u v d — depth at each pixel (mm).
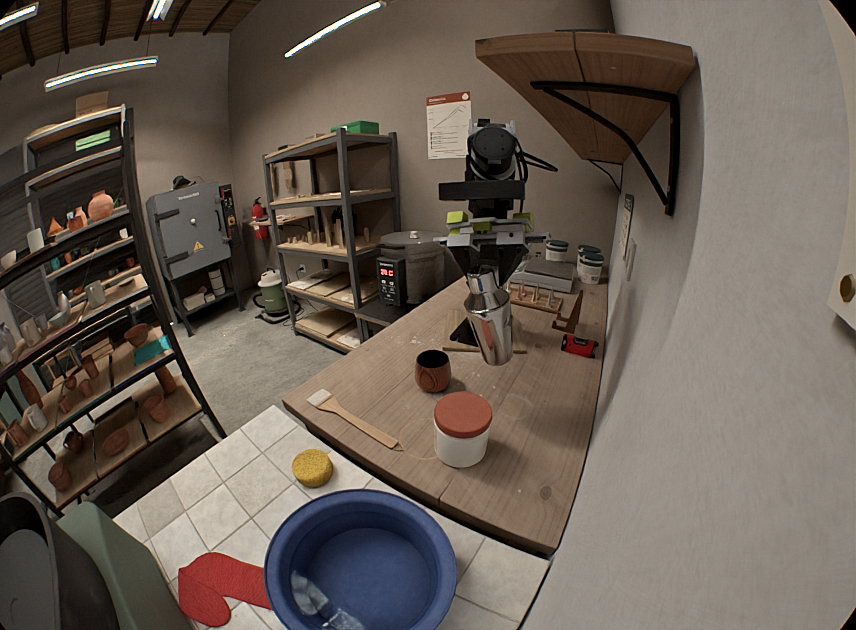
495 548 322
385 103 1642
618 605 85
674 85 146
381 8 1249
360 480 437
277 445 494
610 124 230
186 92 2065
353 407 594
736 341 88
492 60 201
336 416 570
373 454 486
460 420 428
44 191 469
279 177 2572
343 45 1543
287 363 2188
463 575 291
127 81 1339
